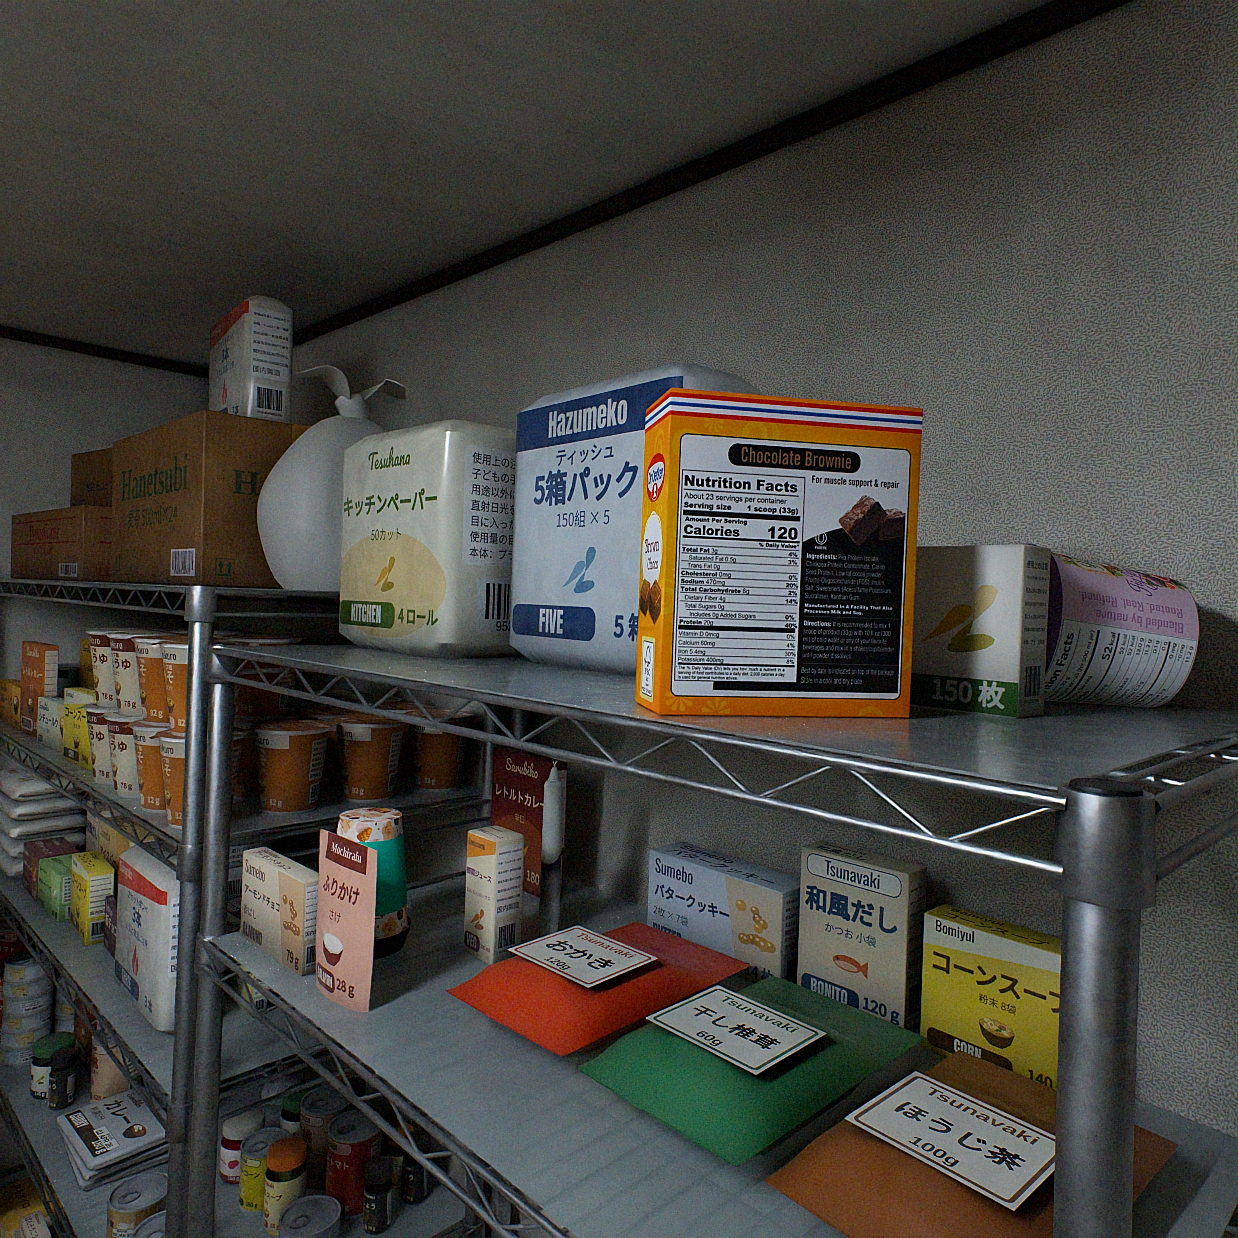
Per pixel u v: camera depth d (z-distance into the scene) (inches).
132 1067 59.78
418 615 33.49
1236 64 25.94
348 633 37.38
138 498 51.92
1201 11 26.58
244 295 60.93
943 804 31.68
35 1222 62.06
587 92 34.99
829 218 35.38
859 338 34.33
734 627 19.32
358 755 45.83
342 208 46.42
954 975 28.25
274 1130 51.96
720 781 38.90
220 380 53.47
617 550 28.41
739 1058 23.56
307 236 50.28
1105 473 28.09
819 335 35.62
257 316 49.87
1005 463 30.29
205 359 78.68
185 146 40.71
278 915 33.88
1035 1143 20.45
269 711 46.07
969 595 21.76
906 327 32.95
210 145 40.50
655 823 41.65
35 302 64.70
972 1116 21.39
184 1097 37.95
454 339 54.15
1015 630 20.93
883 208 33.71
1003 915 30.16
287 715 47.66
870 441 19.83
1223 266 26.01
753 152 37.54
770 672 19.51
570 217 45.87
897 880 29.65
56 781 66.82
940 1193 18.83
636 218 43.10
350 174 42.62
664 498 19.13
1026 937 27.17
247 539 45.88
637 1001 28.19
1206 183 26.36
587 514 29.61
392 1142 51.70
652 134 37.90
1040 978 26.34
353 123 38.02
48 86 36.45
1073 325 28.84
